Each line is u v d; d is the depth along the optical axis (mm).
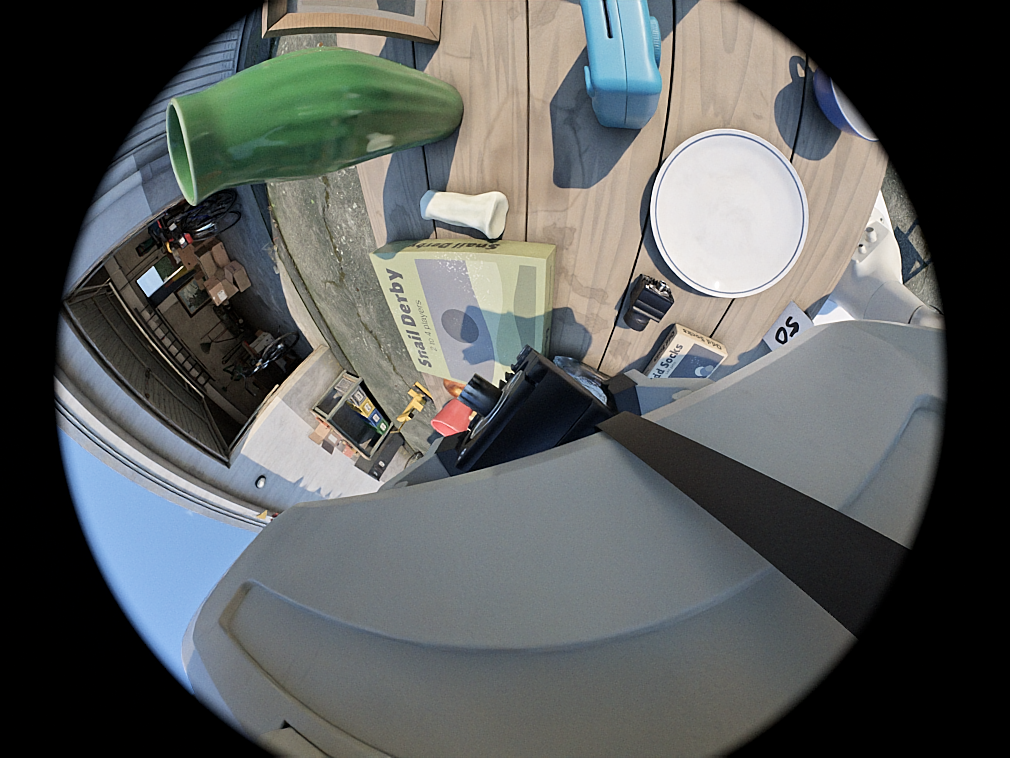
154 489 656
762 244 161
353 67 62
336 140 100
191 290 2523
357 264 1496
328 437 2828
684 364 308
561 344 423
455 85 162
